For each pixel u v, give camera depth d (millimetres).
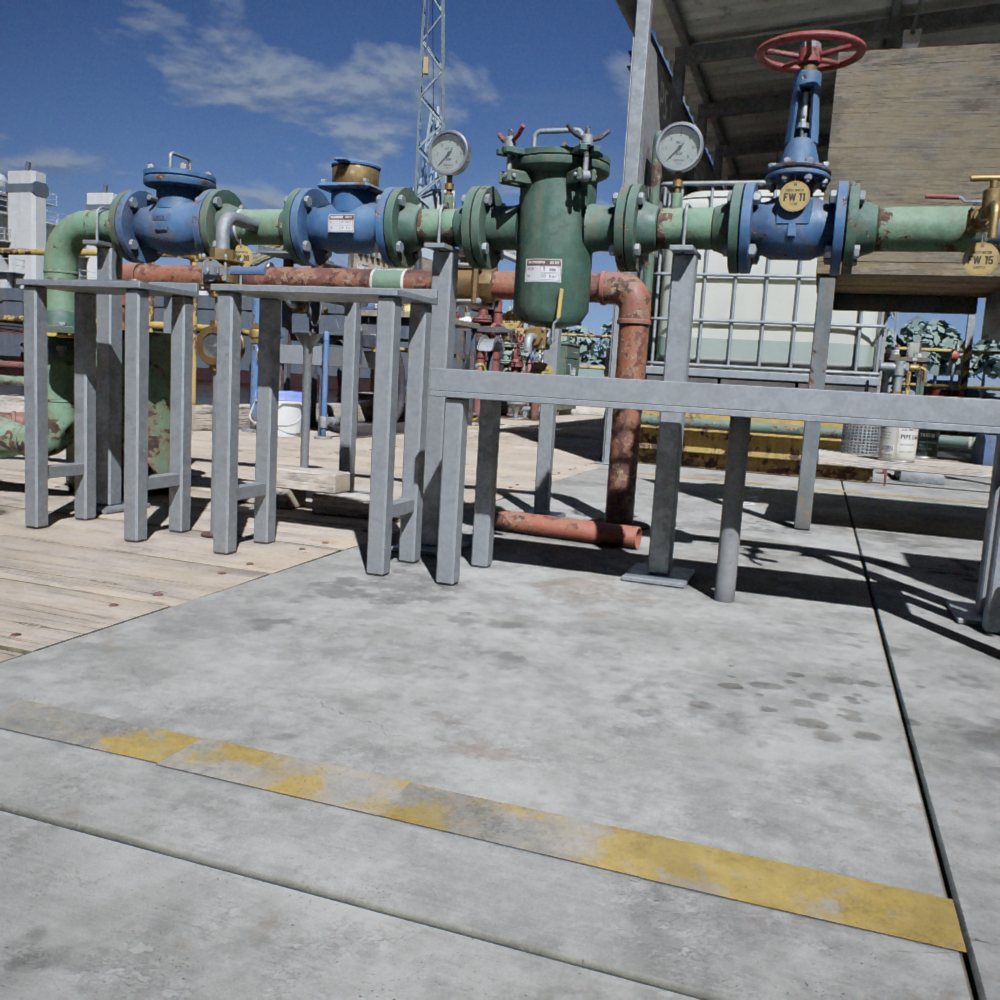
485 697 1257
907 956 727
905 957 725
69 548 2056
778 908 781
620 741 1130
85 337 2346
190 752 1023
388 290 1868
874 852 890
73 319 2581
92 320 2360
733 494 1872
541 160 1991
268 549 2171
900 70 2737
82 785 933
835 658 1542
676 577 2066
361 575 1955
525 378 1794
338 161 2196
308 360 3292
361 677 1309
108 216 2405
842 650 1593
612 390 1740
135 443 2129
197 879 777
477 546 2098
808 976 694
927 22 5330
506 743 1103
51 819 866
